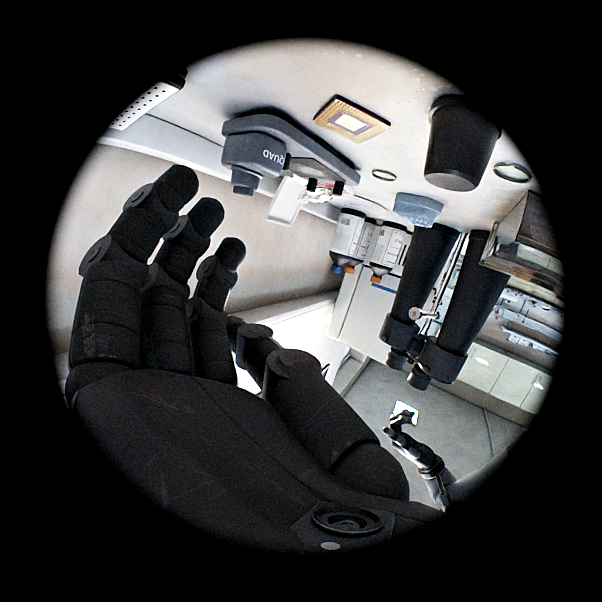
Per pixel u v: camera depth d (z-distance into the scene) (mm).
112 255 65
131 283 65
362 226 647
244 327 117
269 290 633
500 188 178
